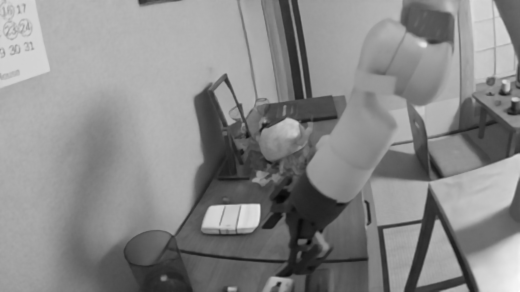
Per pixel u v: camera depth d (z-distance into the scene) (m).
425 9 0.253
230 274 0.457
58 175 0.394
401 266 0.833
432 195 0.530
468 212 0.399
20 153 0.347
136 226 0.520
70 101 0.451
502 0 0.303
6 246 0.281
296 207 0.315
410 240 0.948
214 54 1.056
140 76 0.637
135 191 0.544
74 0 0.497
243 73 1.351
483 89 1.491
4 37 0.357
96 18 0.542
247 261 0.484
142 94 0.632
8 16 0.368
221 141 0.987
